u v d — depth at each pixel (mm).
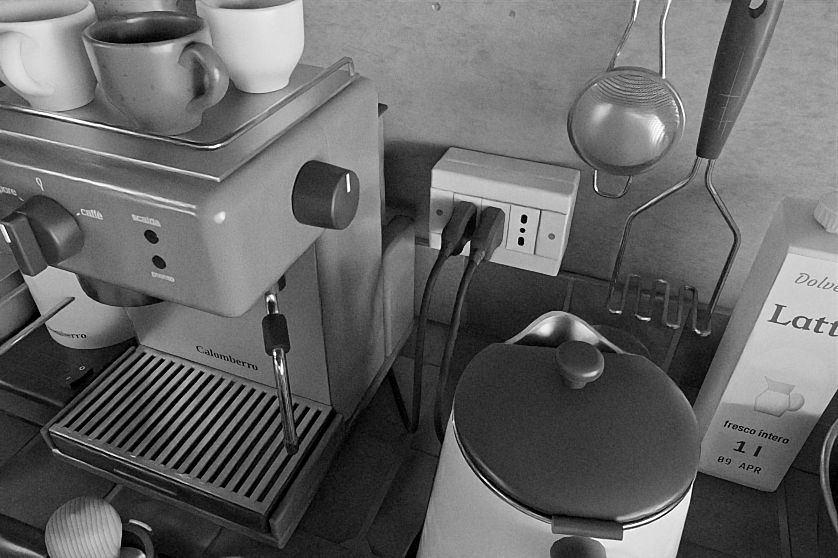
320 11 540
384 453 544
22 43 322
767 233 450
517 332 646
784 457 488
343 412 520
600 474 271
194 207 296
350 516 495
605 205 544
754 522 496
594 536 255
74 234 330
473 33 502
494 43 500
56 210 324
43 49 333
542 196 503
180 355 555
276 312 386
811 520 498
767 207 494
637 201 531
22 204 325
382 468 532
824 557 415
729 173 490
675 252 544
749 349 445
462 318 666
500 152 552
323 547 475
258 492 450
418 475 526
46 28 328
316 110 376
